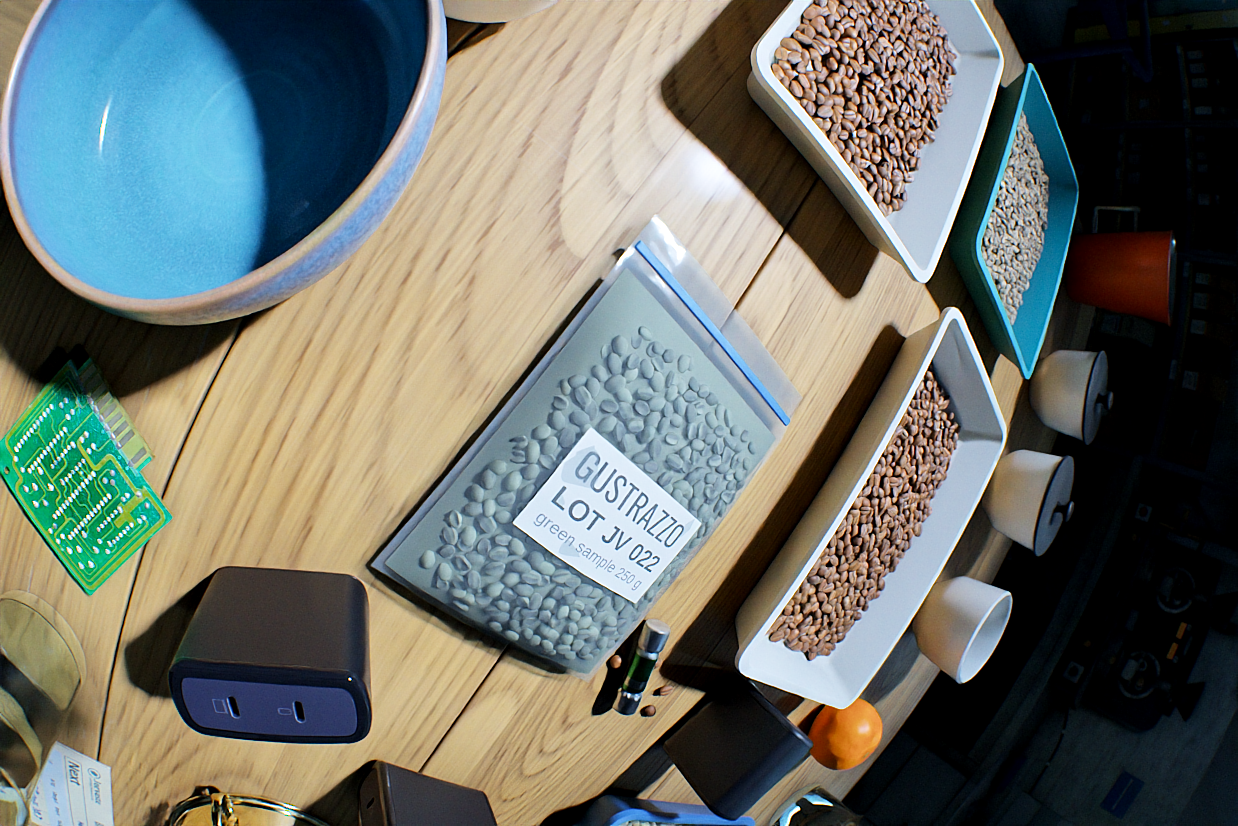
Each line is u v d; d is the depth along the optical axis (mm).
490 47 155
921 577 308
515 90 164
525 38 160
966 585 341
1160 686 812
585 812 257
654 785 282
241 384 147
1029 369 315
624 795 273
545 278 187
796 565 244
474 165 166
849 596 299
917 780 1123
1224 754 631
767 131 212
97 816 125
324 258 100
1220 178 1070
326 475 167
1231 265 960
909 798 1103
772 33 164
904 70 226
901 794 1130
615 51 175
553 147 176
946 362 284
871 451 240
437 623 197
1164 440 1075
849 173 194
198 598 150
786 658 279
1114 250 337
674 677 262
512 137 168
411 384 174
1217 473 1086
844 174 193
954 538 306
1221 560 954
